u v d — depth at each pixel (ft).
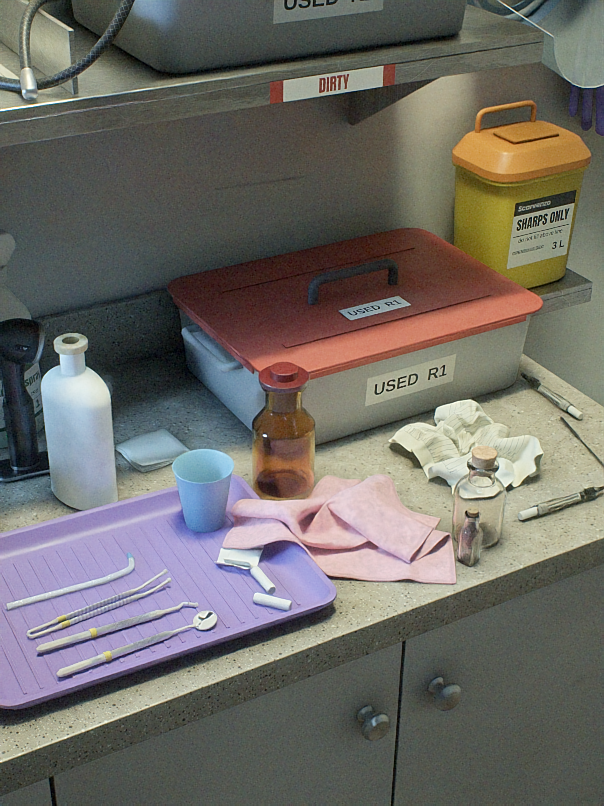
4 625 4.007
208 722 4.074
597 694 5.171
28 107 3.770
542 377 5.465
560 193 5.787
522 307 5.163
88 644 3.935
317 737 4.388
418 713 4.618
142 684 3.798
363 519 4.376
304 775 4.448
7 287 5.138
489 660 4.688
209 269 5.587
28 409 4.638
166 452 4.878
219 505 4.388
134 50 4.188
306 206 5.693
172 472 4.792
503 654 4.715
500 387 5.339
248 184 5.487
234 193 5.473
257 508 4.380
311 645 3.958
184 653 3.867
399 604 4.135
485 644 4.630
